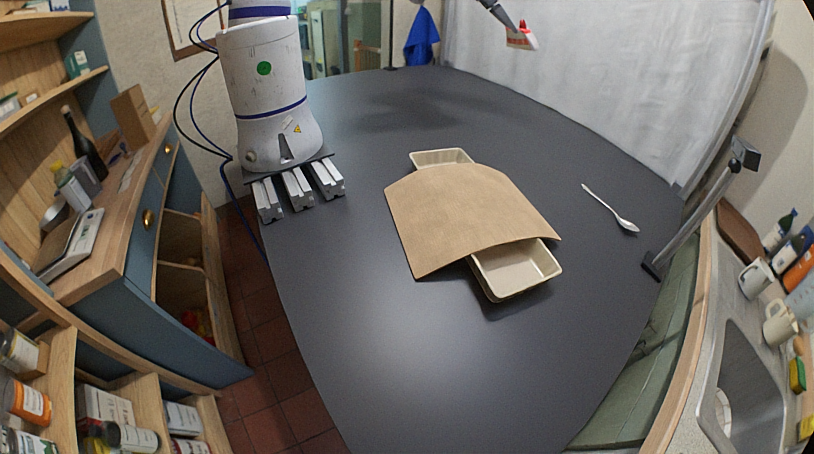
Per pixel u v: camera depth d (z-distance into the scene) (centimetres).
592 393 24.0
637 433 22.8
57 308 23.5
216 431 66.9
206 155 129.8
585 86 81.3
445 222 39.9
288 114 43.5
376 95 92.6
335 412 24.1
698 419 13.5
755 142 32.6
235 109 40.3
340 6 209.3
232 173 148.2
